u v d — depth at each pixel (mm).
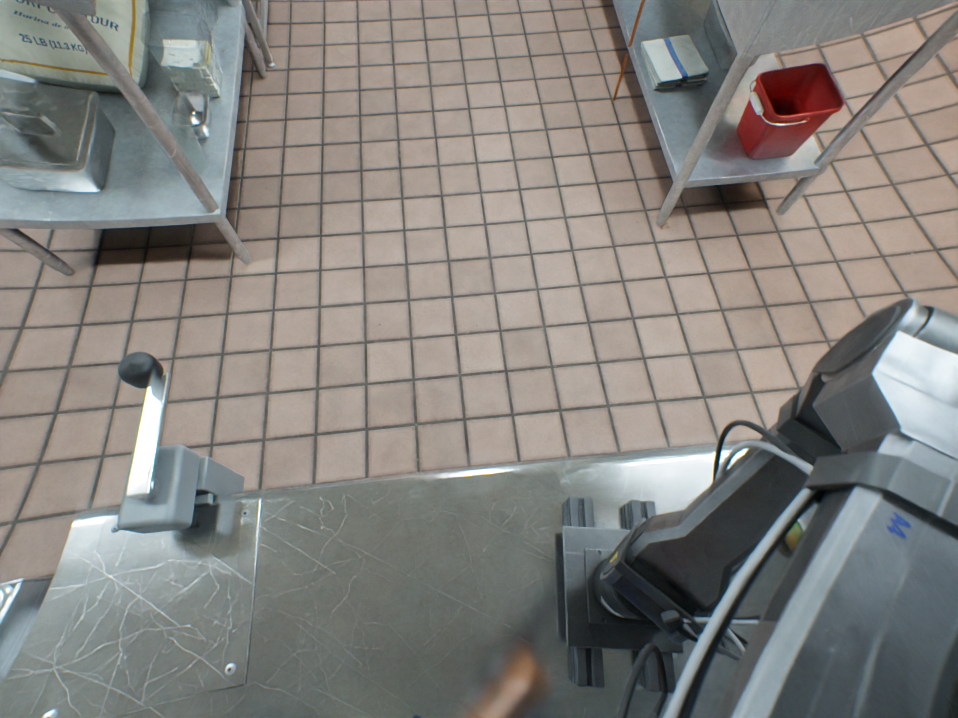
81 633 599
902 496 222
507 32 2468
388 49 2408
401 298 1832
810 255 1924
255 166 2091
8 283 1835
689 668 238
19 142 1578
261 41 2236
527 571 629
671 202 1857
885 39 2388
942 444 234
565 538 611
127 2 1871
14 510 1516
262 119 2204
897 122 2195
